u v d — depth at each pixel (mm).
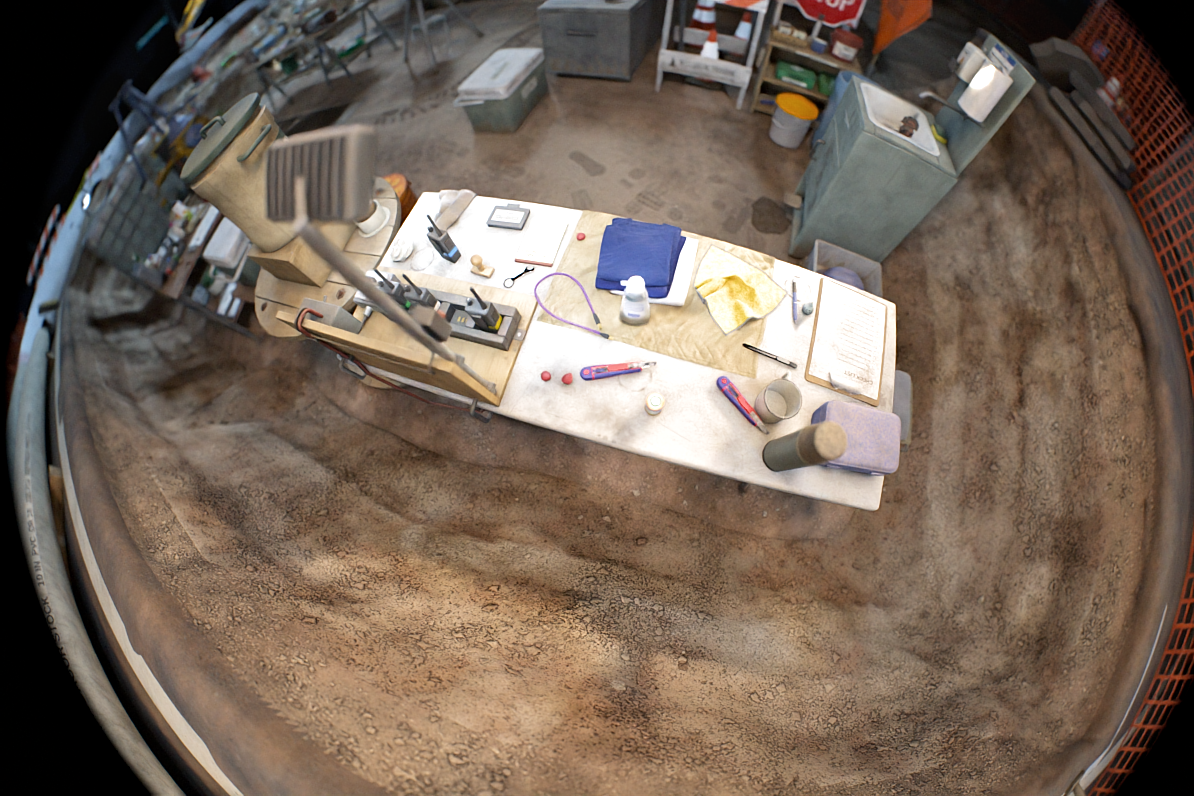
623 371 890
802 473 856
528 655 771
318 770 211
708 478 1579
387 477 1353
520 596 967
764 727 647
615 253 961
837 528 1527
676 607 1078
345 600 721
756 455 865
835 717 703
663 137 2058
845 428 787
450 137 2077
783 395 888
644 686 756
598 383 901
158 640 176
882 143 1006
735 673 854
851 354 926
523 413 881
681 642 942
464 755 395
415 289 766
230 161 480
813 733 656
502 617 876
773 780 446
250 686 268
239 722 187
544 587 1032
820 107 2036
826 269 1733
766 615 1125
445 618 813
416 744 375
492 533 1245
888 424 790
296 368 1656
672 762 487
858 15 1320
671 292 942
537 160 1996
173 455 702
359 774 251
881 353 930
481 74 1753
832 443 607
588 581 1104
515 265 976
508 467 1568
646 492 1562
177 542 442
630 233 983
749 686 820
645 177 1964
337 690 401
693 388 901
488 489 1430
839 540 1493
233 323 1448
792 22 2749
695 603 1122
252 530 744
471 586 963
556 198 1917
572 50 1926
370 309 898
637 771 450
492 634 810
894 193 1193
